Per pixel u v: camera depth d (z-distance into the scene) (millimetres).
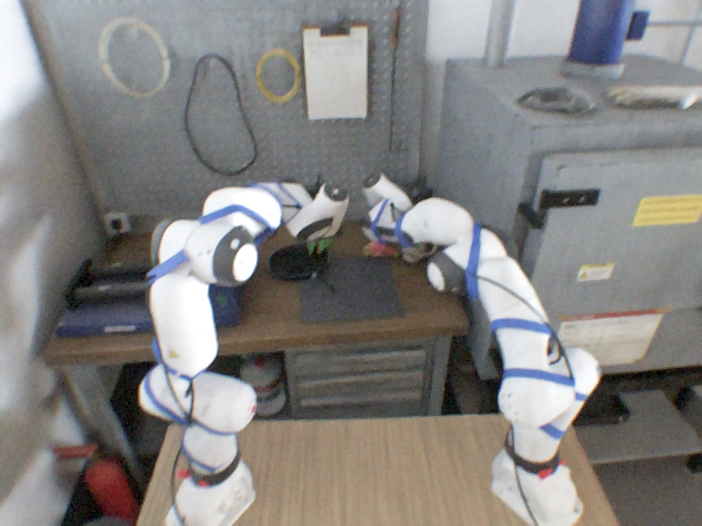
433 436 1312
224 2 1516
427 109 1853
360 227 1989
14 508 1307
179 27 1544
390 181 1923
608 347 1385
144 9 1506
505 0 1473
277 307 1562
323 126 1772
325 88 1665
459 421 1351
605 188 1083
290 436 1320
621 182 1078
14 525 1301
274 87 1677
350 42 1589
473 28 1704
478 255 1076
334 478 1214
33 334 1455
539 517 1108
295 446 1293
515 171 1192
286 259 1781
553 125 1085
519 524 1108
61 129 1705
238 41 1584
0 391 1286
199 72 1701
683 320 1352
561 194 1067
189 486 1100
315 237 1277
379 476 1216
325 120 1760
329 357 1546
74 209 1763
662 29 1764
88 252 1852
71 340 1447
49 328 1545
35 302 1477
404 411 1774
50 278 1571
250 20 1623
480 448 1278
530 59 1681
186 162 1799
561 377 970
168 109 1685
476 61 1665
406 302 1572
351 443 1298
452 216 1126
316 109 1703
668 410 1960
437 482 1199
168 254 897
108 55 1570
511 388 972
